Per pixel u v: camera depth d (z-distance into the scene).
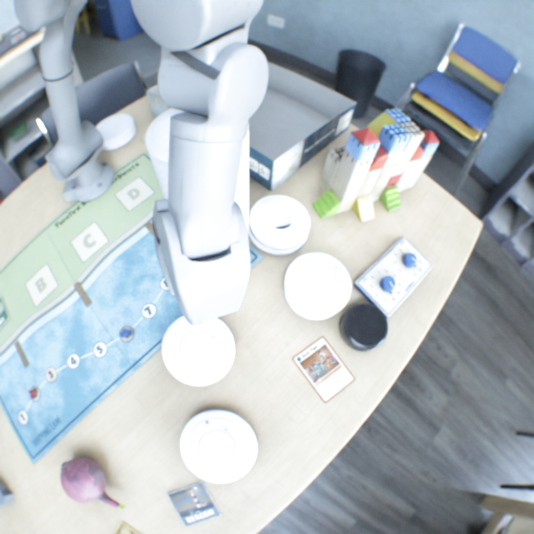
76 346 0.438
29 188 0.573
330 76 1.945
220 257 0.302
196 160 0.226
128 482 0.361
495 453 1.010
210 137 0.214
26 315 0.451
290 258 0.522
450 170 1.693
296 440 0.405
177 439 0.397
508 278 1.392
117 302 0.473
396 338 0.473
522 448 1.005
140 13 0.137
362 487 0.983
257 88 0.206
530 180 1.273
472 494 0.935
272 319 0.478
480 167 1.592
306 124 0.666
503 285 1.372
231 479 0.351
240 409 0.421
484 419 1.085
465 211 0.595
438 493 0.954
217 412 0.388
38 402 0.392
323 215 0.551
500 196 1.331
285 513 0.937
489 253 1.450
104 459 0.372
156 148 0.308
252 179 0.588
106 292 0.479
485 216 1.436
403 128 0.437
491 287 1.362
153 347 0.448
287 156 0.525
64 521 0.313
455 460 1.013
